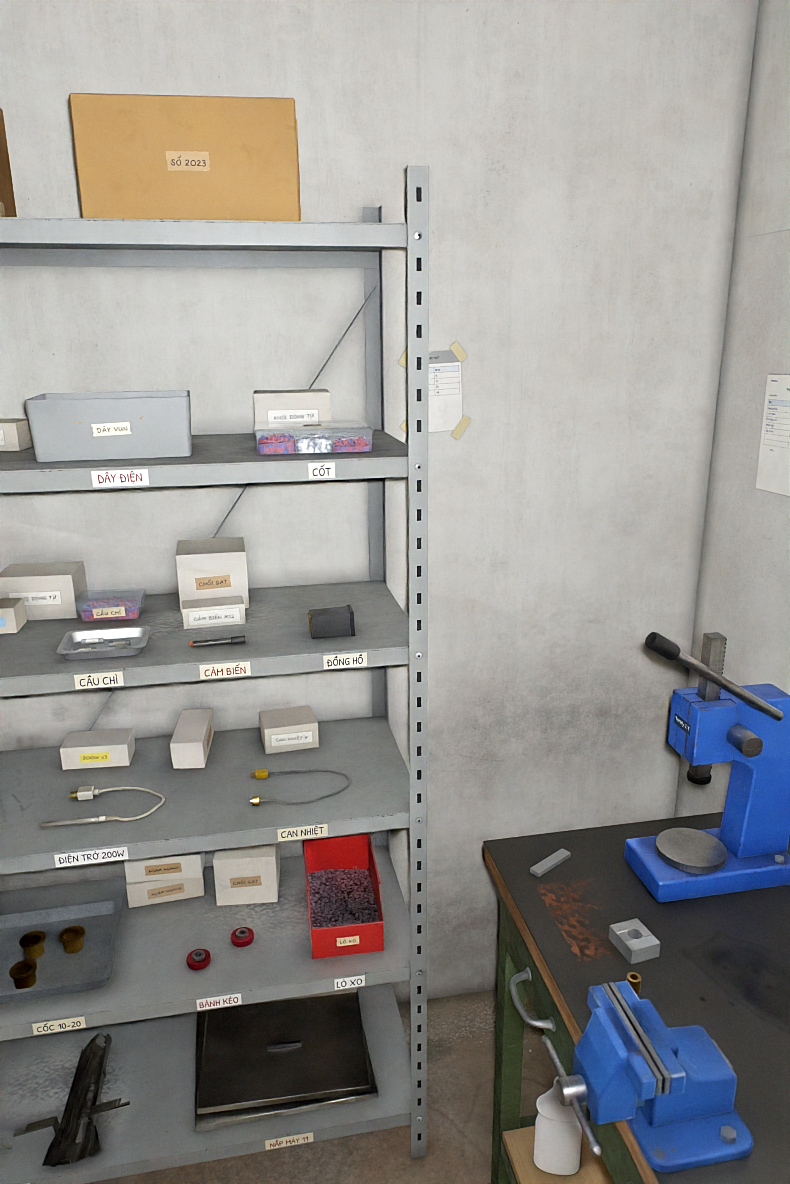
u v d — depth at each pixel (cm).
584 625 207.7
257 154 128.9
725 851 142.1
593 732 217.1
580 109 172.2
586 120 173.1
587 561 202.8
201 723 185.5
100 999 164.2
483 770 214.3
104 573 181.5
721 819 161.5
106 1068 195.7
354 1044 199.4
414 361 136.2
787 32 165.1
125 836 154.3
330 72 161.7
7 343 164.8
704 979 121.6
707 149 179.5
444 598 198.4
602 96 172.3
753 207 179.0
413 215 129.6
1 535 175.2
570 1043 124.1
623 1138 101.8
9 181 147.3
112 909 188.5
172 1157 175.0
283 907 190.2
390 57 162.9
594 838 155.8
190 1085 191.1
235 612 162.7
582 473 195.7
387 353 179.3
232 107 126.7
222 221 125.1
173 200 129.3
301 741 185.4
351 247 162.5
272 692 197.1
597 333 186.6
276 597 180.1
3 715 186.4
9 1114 184.3
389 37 161.9
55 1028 160.5
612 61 170.7
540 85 169.5
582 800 222.7
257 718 198.3
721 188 182.5
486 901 226.5
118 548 180.5
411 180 128.1
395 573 194.1
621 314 186.3
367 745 187.7
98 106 124.6
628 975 119.5
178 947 178.0
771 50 170.1
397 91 164.8
